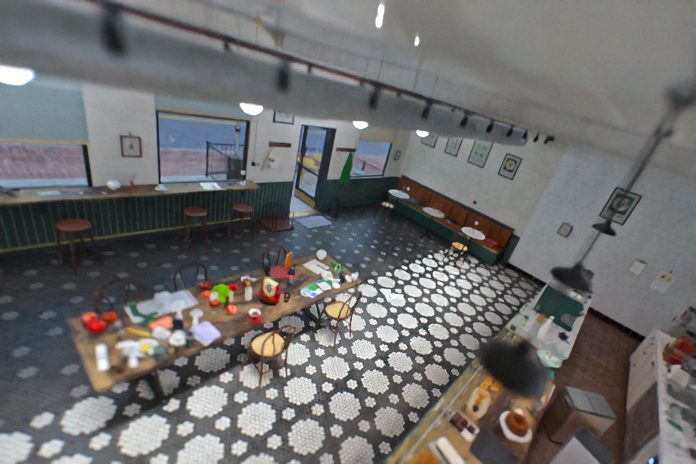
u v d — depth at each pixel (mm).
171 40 1821
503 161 8127
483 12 857
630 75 1023
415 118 3736
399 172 10166
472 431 2966
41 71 1506
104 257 4785
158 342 2950
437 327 5533
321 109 2728
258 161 6358
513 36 1001
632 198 6690
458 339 5407
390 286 6244
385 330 5098
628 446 4093
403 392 4157
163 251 5278
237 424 3252
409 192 9876
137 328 3017
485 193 8596
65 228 4104
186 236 5819
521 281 8106
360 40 2570
